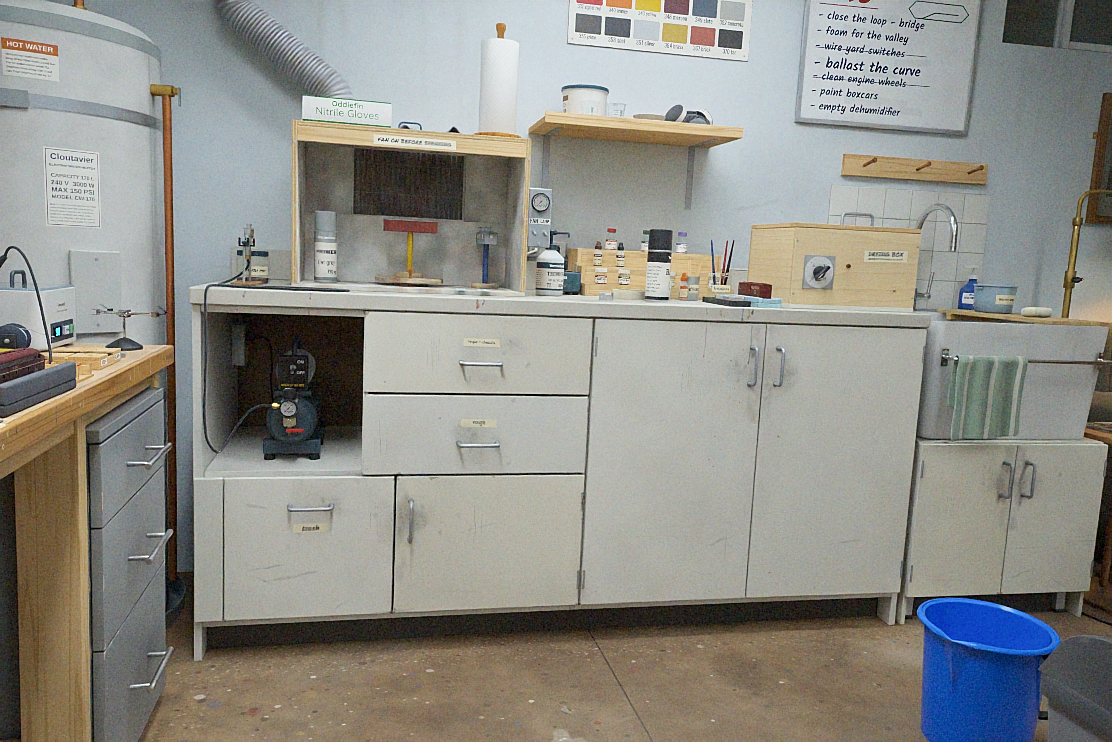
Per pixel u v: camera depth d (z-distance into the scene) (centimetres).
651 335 218.9
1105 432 265.4
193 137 246.4
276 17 246.6
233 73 246.3
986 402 237.8
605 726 186.9
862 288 233.8
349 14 250.6
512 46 217.3
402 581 214.1
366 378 205.2
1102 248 315.9
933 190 298.3
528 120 265.7
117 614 150.4
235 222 251.9
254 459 218.3
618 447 221.3
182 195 247.9
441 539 214.7
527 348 212.5
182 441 257.3
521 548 219.5
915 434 239.3
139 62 203.6
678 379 222.2
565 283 247.7
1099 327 249.0
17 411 108.6
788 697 203.5
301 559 208.0
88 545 140.4
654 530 226.7
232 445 232.1
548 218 221.0
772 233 240.7
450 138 212.5
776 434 230.3
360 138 208.0
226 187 250.1
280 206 253.9
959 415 236.2
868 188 292.3
